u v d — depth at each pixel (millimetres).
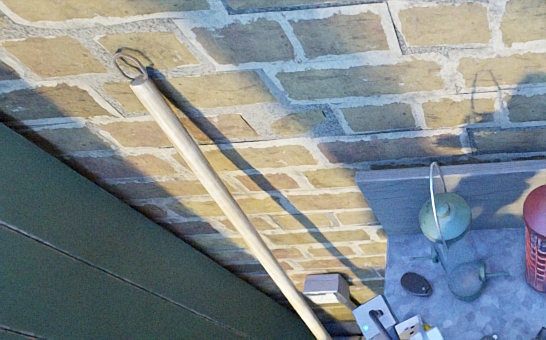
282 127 718
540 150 786
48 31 554
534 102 675
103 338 800
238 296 1191
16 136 677
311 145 757
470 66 614
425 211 660
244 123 707
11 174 668
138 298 878
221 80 628
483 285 877
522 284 895
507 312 875
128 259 860
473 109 685
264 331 1303
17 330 664
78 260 763
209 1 523
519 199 841
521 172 764
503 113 697
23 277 676
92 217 792
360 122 708
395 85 641
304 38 566
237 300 1186
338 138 742
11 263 661
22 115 677
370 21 547
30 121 691
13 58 589
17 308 665
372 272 1251
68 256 746
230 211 770
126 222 860
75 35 560
